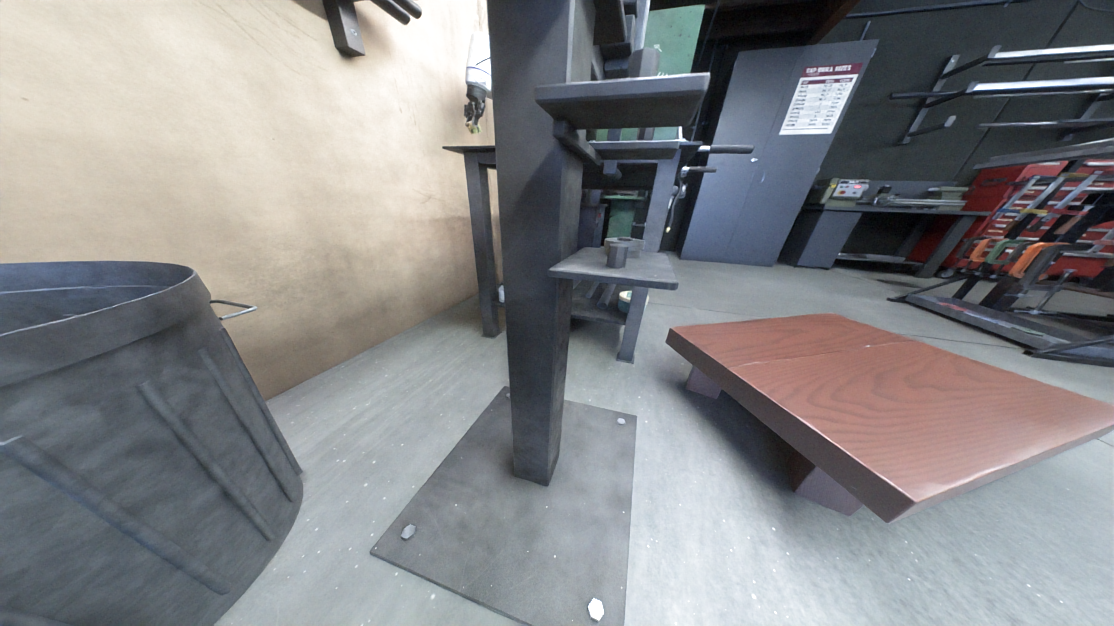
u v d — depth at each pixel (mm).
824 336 813
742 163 2425
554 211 275
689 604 386
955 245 2425
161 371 269
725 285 2025
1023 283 1242
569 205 291
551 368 377
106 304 392
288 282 721
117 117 453
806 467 528
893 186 2597
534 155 255
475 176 822
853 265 3029
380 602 376
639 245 320
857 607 389
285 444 464
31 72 386
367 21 779
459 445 611
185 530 300
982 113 2283
